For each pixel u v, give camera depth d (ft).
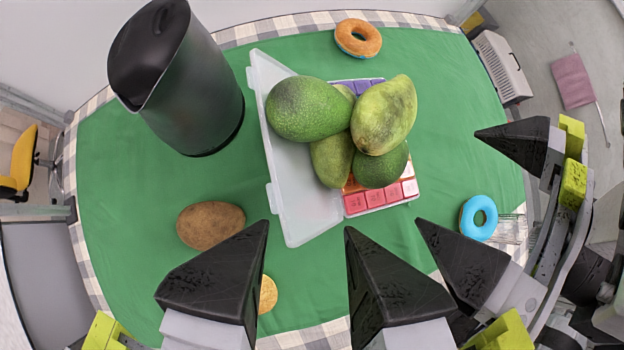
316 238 1.102
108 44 0.692
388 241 1.147
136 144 1.018
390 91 0.726
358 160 0.882
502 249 1.271
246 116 1.118
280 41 1.189
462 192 1.245
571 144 0.193
